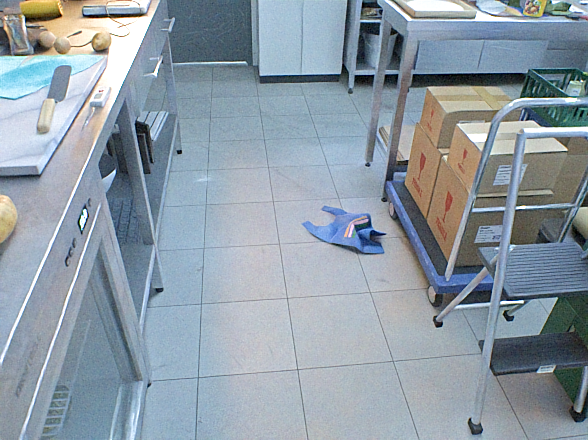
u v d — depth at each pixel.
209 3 3.647
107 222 1.131
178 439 1.406
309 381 1.574
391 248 2.121
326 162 2.705
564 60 3.542
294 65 3.513
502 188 1.600
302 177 2.574
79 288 0.889
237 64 3.925
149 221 1.662
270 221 2.259
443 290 1.722
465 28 1.882
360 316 1.803
